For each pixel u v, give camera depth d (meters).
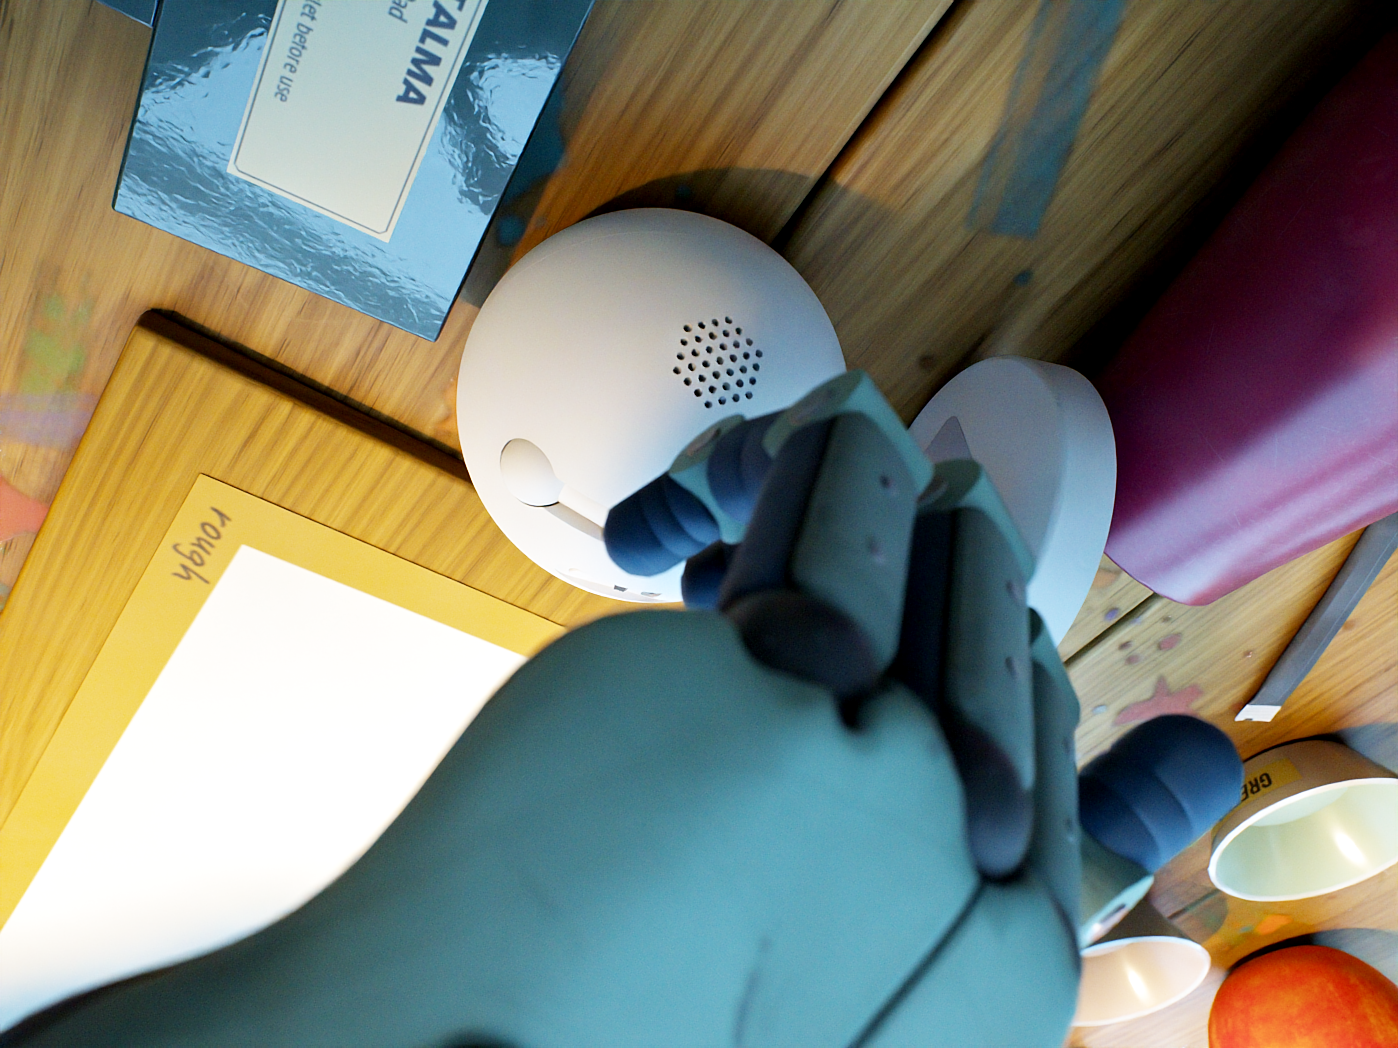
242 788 0.329
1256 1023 0.447
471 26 0.181
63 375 0.238
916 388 0.259
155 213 0.199
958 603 0.097
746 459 0.117
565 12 0.181
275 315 0.233
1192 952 0.425
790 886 0.070
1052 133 0.219
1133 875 0.113
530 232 0.224
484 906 0.066
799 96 0.209
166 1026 0.066
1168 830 0.116
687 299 0.183
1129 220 0.233
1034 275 0.240
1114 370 0.231
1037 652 0.116
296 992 0.066
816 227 0.228
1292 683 0.337
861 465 0.096
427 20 0.180
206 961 0.072
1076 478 0.200
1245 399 0.202
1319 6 0.206
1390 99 0.181
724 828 0.067
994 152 0.220
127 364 0.228
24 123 0.202
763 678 0.072
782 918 0.069
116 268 0.222
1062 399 0.208
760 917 0.069
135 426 0.238
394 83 0.186
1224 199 0.231
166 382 0.231
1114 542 0.230
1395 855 0.376
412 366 0.244
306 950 0.068
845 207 0.226
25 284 0.223
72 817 0.332
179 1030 0.066
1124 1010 0.451
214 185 0.196
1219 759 0.118
